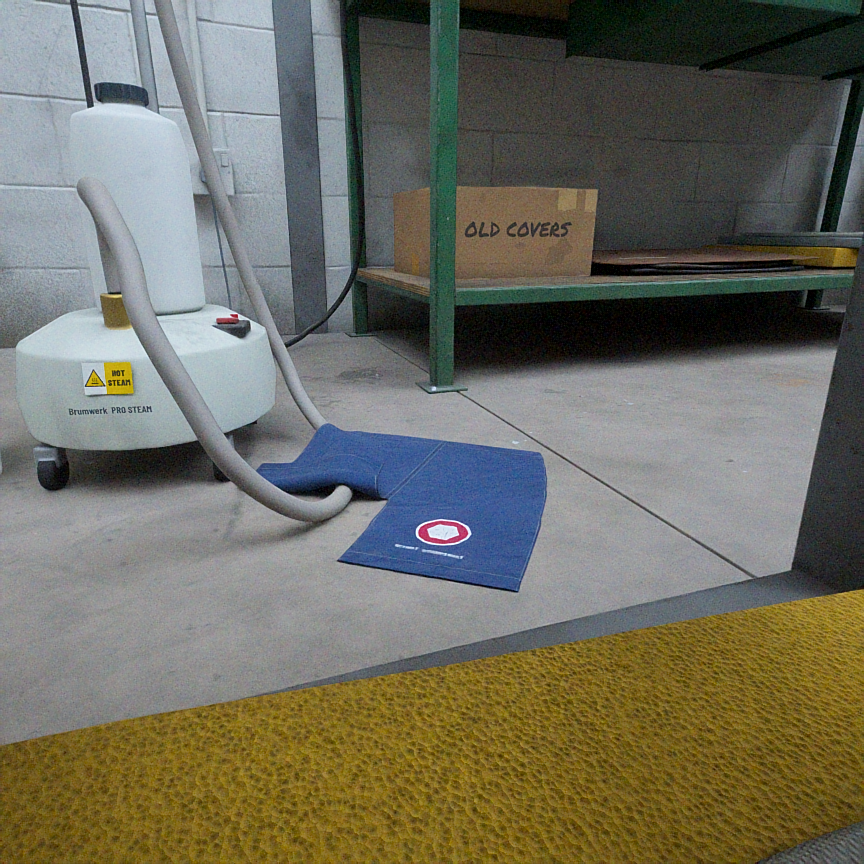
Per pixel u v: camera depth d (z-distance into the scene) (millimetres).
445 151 1104
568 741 138
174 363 549
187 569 584
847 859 106
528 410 1098
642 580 567
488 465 834
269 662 459
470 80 1839
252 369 800
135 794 124
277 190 1746
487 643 251
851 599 189
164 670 452
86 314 807
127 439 705
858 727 142
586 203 1453
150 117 747
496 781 128
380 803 122
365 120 1771
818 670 159
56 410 695
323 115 1730
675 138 2128
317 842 115
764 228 2366
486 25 1738
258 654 468
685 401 1158
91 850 113
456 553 607
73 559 603
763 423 1028
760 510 711
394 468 822
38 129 1528
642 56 1609
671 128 2111
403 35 1743
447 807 122
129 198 748
